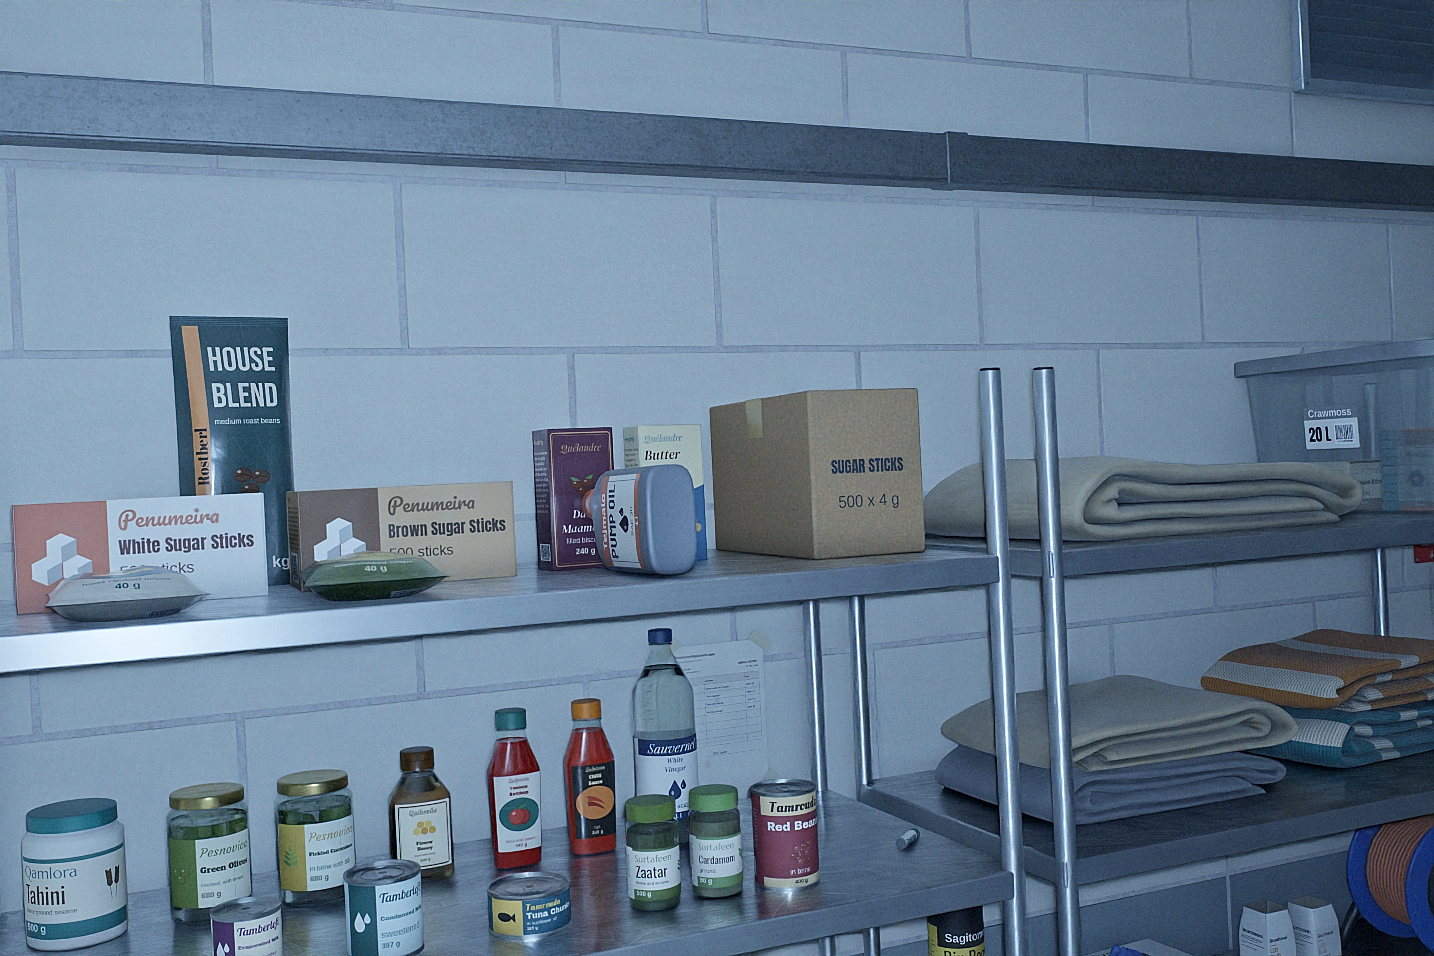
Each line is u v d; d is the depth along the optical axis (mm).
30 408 1607
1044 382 1582
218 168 1697
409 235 1788
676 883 1478
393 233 1780
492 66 1836
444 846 1623
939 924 1954
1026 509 1753
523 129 1800
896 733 2071
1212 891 2314
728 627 1962
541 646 1851
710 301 1959
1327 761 1961
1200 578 2314
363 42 1768
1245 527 1784
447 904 1530
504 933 1405
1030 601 2174
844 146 1994
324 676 1736
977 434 2138
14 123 1560
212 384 1586
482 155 1778
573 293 1877
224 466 1576
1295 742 2000
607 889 1558
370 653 1760
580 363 1879
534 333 1854
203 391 1579
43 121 1572
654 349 1927
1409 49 2514
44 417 1613
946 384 2117
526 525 1845
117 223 1648
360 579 1288
